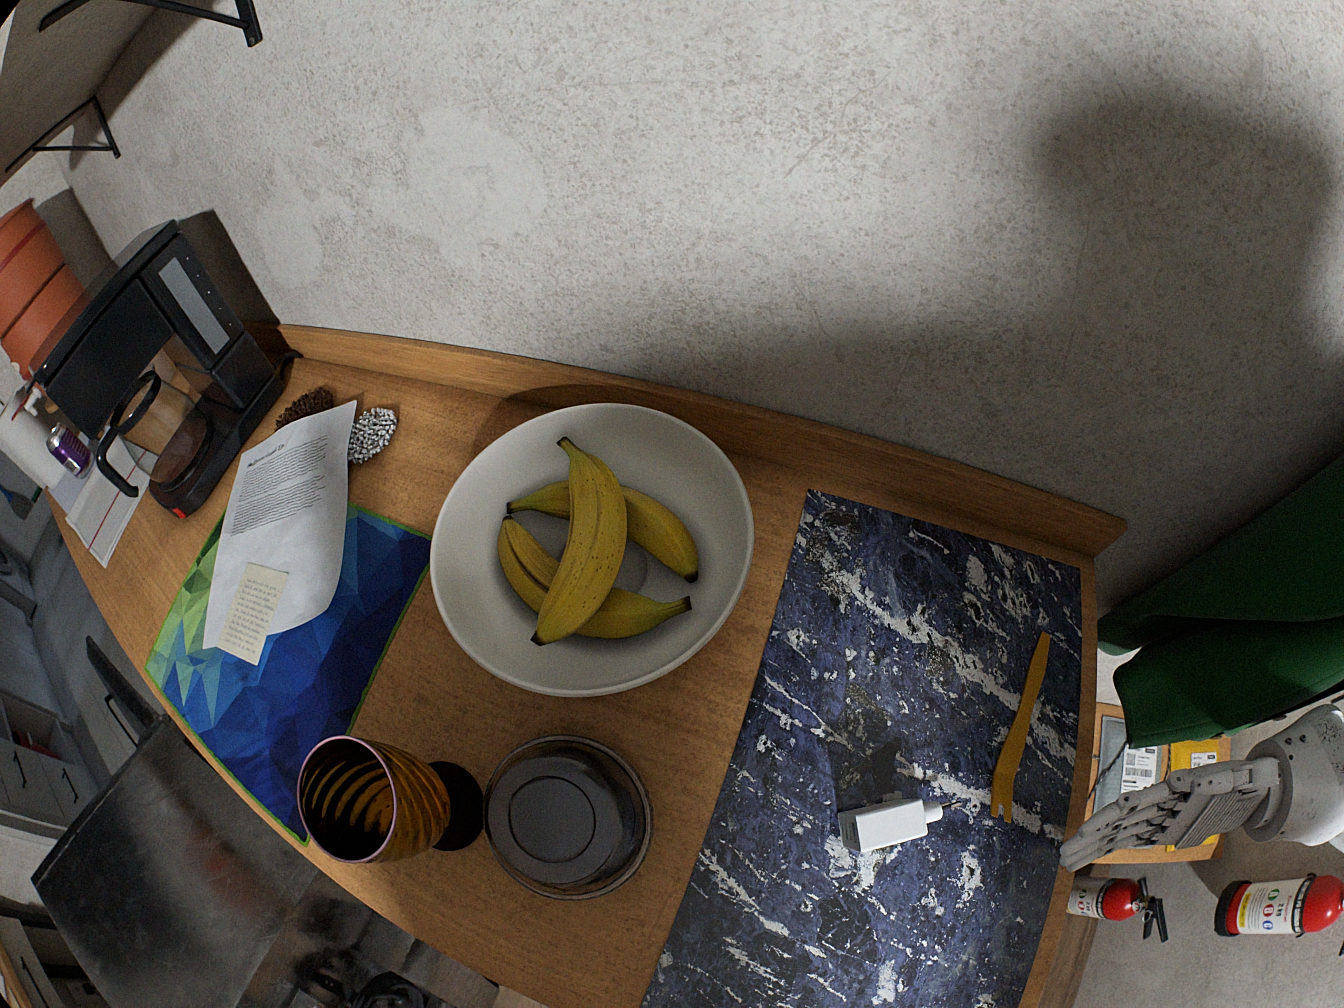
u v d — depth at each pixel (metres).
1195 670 0.308
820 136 0.236
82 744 0.880
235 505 0.460
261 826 0.482
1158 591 0.371
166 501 0.423
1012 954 0.245
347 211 0.364
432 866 0.292
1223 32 0.073
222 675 0.353
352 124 0.278
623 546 0.353
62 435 0.420
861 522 0.450
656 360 0.438
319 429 0.501
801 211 0.282
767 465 0.484
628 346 0.433
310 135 0.287
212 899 0.340
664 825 0.321
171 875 0.329
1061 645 0.382
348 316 0.507
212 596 0.397
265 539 0.436
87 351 0.239
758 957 0.266
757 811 0.326
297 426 0.499
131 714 0.578
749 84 0.220
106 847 0.284
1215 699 0.276
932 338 0.327
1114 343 0.263
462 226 0.360
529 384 0.499
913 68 0.183
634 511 0.391
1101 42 0.123
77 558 0.407
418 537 0.441
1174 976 0.451
